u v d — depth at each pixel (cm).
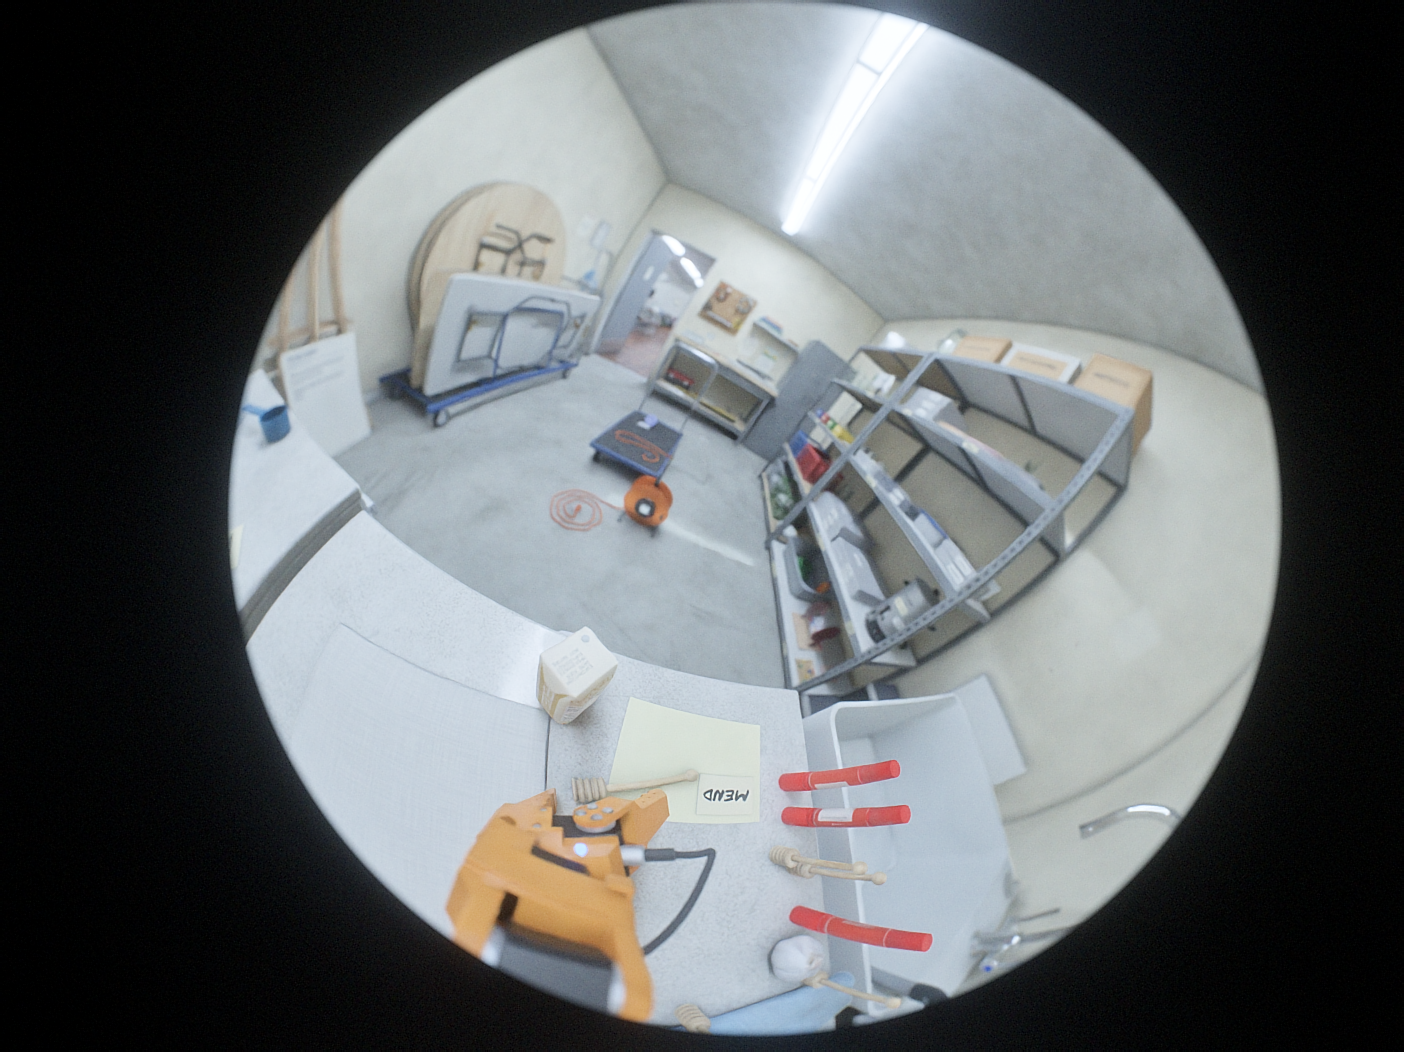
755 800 17.0
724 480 254.4
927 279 150.0
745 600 155.2
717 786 16.7
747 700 26.2
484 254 65.1
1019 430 102.2
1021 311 97.7
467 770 6.6
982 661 81.5
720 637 125.3
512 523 95.0
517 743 10.7
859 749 56.3
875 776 13.5
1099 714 28.3
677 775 15.7
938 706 51.3
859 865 7.8
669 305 1332.2
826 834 17.4
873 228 129.2
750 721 24.2
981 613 79.2
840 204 119.5
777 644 142.6
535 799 6.9
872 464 141.4
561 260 132.9
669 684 23.0
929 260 125.4
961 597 68.6
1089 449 57.8
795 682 116.6
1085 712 33.5
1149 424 29.4
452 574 62.0
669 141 85.9
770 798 17.7
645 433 192.8
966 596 67.6
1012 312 106.1
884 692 101.6
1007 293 95.0
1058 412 64.3
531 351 146.9
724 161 108.3
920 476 161.9
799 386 314.8
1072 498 45.2
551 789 8.9
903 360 173.2
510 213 57.1
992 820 21.0
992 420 120.6
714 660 113.3
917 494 158.8
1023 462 96.7
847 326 300.4
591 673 12.2
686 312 283.0
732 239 224.6
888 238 131.0
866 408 255.9
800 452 256.5
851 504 217.2
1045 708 48.0
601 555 117.9
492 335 95.8
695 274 900.8
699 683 24.9
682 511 182.1
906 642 117.1
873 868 25.6
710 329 300.3
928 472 156.7
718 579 155.3
